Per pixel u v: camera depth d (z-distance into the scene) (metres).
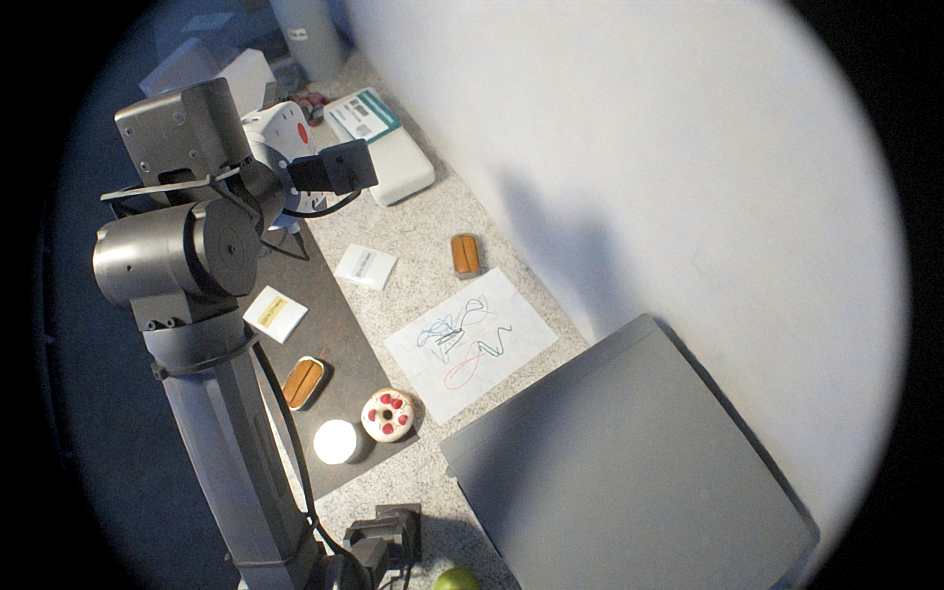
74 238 2.010
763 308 0.355
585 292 0.679
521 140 0.606
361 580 0.292
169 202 0.218
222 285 0.194
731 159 0.308
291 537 0.239
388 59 0.964
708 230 0.372
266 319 0.792
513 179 0.702
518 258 0.856
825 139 0.229
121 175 2.186
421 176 0.875
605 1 0.329
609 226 0.519
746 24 0.234
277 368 0.766
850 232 0.244
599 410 0.436
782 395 0.381
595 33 0.363
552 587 0.367
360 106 0.930
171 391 0.203
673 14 0.280
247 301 0.826
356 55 1.155
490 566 0.626
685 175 0.363
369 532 0.521
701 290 0.423
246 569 0.233
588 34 0.371
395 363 0.768
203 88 0.205
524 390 0.448
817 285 0.290
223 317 0.205
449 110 0.796
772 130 0.263
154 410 1.612
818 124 0.228
